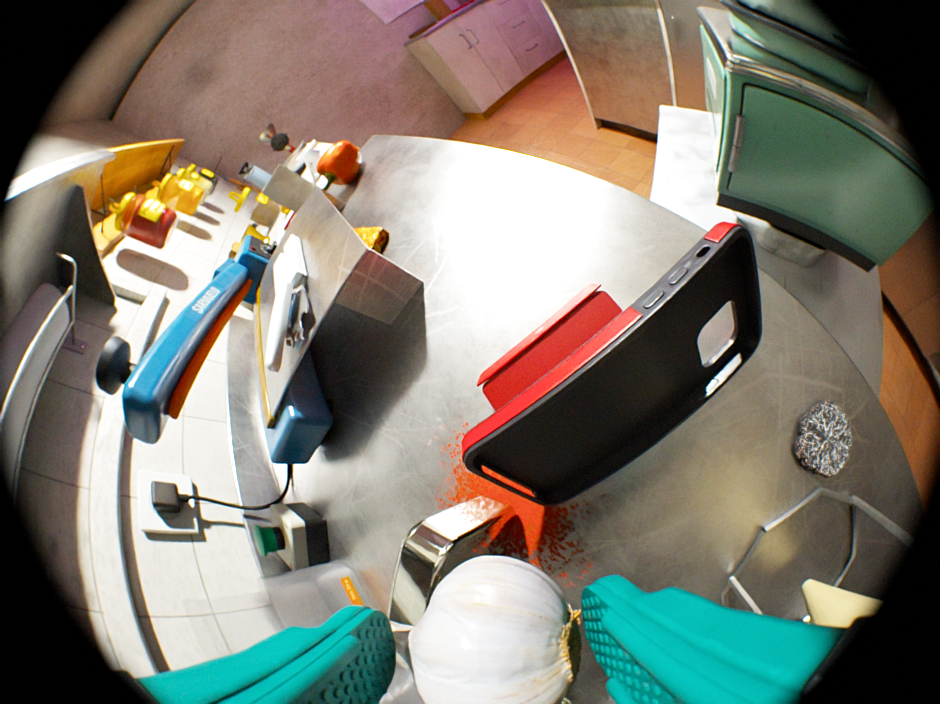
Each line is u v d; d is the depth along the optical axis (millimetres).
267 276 344
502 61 1353
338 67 1064
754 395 91
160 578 80
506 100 1680
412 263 249
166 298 353
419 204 272
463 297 206
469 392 184
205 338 204
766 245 190
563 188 182
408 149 336
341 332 288
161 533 122
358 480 221
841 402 51
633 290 141
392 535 187
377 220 312
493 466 116
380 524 196
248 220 990
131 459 142
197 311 196
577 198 174
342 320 293
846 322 111
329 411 247
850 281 105
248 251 342
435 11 950
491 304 191
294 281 225
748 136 100
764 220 165
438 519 106
